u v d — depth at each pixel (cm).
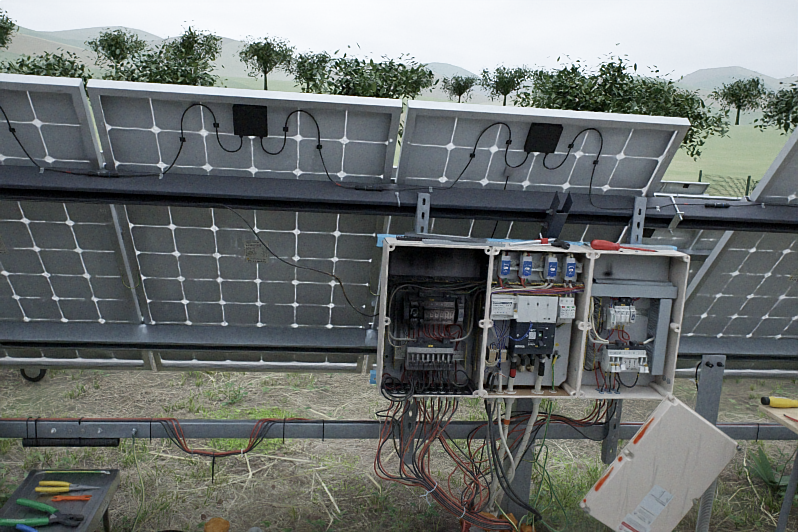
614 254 264.0
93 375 487.3
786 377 389.5
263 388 463.3
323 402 465.0
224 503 330.1
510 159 262.3
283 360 354.6
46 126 238.9
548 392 263.2
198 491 342.8
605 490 263.8
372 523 315.9
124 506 323.9
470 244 246.0
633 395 265.3
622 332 265.4
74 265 292.3
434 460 388.1
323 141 250.7
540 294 251.1
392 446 409.2
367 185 258.3
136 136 244.3
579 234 296.1
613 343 261.9
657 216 270.7
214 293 311.4
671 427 261.5
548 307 250.5
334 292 315.8
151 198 253.1
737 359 356.3
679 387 523.0
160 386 479.7
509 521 272.5
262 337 321.9
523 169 266.5
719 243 304.4
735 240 304.9
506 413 262.2
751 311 346.2
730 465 410.5
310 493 346.6
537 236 295.5
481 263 258.1
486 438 266.4
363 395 477.1
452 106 240.1
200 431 267.2
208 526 262.2
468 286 252.7
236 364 354.3
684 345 348.6
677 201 275.8
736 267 319.2
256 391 471.0
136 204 250.1
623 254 264.5
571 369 265.5
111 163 247.7
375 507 334.5
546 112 244.4
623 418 471.6
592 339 262.8
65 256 287.8
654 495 266.9
